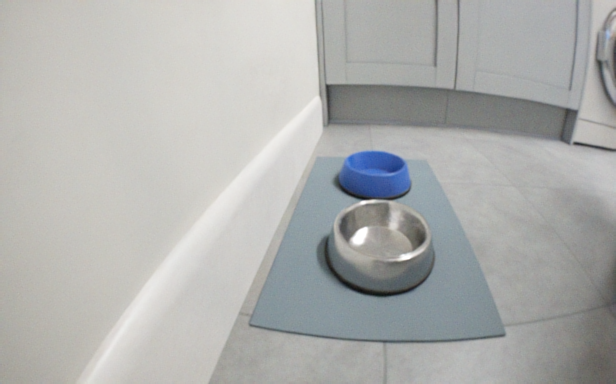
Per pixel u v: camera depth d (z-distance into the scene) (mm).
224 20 217
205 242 198
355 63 756
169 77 157
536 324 191
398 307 245
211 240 206
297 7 485
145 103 138
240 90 273
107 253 112
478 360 178
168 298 147
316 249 336
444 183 484
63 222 85
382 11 662
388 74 754
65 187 86
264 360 204
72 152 89
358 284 267
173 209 175
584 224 313
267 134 371
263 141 357
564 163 555
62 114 80
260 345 218
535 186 449
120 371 95
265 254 337
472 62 674
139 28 118
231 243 241
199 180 208
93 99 98
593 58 526
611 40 432
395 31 687
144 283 140
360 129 840
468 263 286
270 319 242
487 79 688
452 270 281
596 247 258
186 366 154
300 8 511
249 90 297
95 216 105
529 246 297
